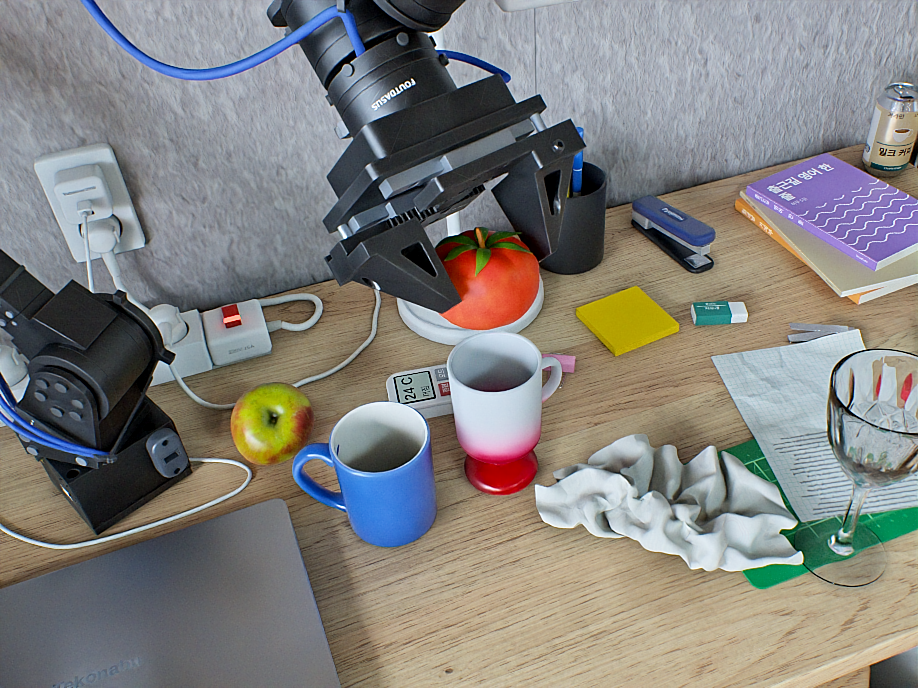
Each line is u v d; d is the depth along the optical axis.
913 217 0.973
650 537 0.683
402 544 0.725
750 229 1.032
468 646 0.659
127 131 0.857
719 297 0.943
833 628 0.649
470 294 0.426
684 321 0.918
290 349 0.928
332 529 0.748
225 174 0.917
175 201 0.917
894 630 0.645
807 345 0.875
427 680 0.641
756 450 0.778
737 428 0.802
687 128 1.078
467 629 0.669
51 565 0.741
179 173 0.900
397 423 0.733
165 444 0.754
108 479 0.740
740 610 0.665
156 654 0.651
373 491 0.677
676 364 0.870
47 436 0.682
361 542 0.736
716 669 0.632
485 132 0.414
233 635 0.659
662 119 1.057
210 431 0.846
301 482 0.722
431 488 0.715
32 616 0.683
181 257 0.959
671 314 0.928
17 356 0.859
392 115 0.397
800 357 0.865
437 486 0.776
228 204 0.939
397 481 0.673
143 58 0.431
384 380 0.882
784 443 0.781
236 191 0.933
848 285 0.912
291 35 0.401
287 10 0.425
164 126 0.866
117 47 0.807
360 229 0.437
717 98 1.065
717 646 0.645
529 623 0.669
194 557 0.714
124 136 0.859
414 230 0.412
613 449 0.776
